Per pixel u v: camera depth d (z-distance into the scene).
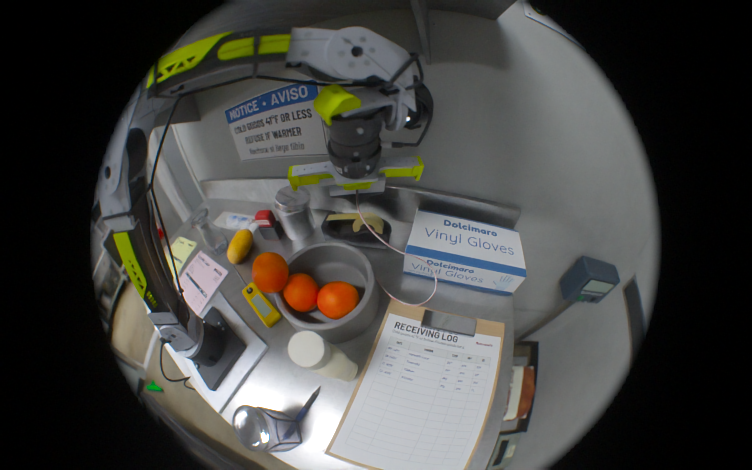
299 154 0.460
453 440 0.176
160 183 0.916
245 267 0.436
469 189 0.404
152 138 0.633
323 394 0.252
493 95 0.239
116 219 0.056
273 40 0.071
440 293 0.369
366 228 0.421
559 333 0.697
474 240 0.362
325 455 0.171
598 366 0.283
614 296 0.341
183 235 0.557
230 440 0.536
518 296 0.619
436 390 0.244
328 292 0.289
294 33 0.077
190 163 0.611
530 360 0.877
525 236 0.432
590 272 0.307
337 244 0.374
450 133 0.329
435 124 0.325
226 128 0.436
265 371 0.272
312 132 0.404
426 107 0.183
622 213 0.214
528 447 0.361
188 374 0.226
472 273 0.339
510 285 0.327
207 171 0.619
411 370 0.273
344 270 0.398
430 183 0.428
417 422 0.210
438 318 0.320
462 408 0.215
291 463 0.148
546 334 0.795
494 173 0.354
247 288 0.371
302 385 0.261
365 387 0.257
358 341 0.317
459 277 0.359
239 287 0.396
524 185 0.341
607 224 0.269
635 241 0.210
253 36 0.060
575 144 0.215
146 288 0.110
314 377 0.272
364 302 0.292
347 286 0.302
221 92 0.333
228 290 0.390
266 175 0.551
